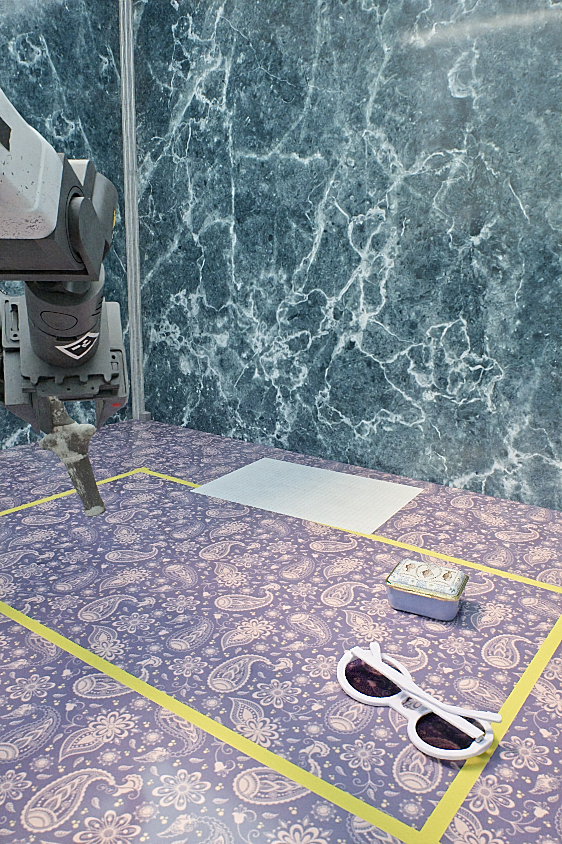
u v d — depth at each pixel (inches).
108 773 17.48
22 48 43.19
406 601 25.71
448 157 36.85
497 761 18.11
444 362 39.31
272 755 18.25
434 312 39.10
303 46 40.95
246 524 34.38
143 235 52.59
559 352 35.24
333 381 44.32
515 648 23.55
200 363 51.42
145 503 37.07
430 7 35.82
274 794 16.89
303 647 23.49
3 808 16.22
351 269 41.91
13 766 17.61
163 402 54.81
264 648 23.39
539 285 35.22
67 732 18.98
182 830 15.74
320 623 25.08
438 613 25.20
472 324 37.85
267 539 32.58
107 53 48.56
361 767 17.86
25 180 13.76
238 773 17.59
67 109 46.67
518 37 33.45
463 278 37.66
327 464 44.70
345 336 43.10
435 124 36.93
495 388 37.74
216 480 41.06
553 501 36.92
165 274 51.91
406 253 39.46
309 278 43.93
